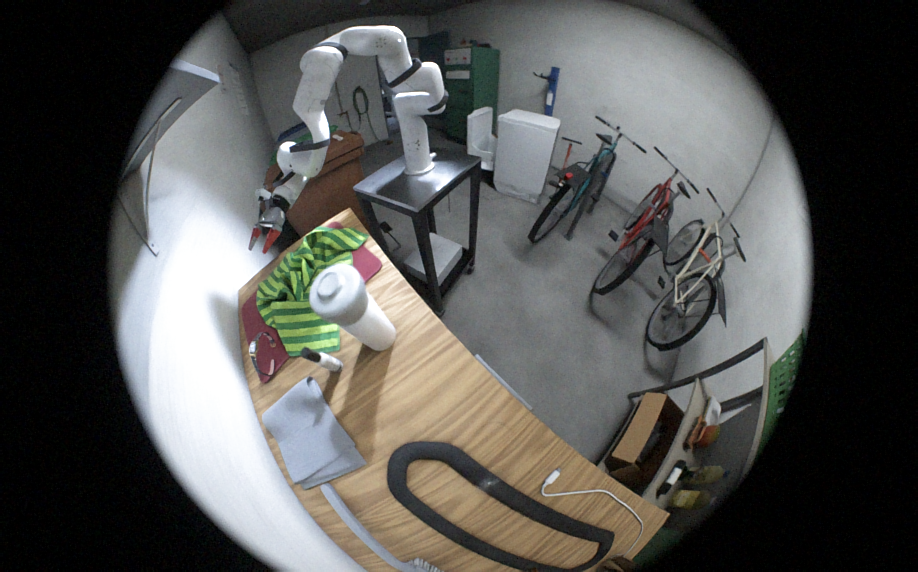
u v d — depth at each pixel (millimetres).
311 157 358
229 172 475
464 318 1286
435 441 227
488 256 1579
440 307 1169
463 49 1659
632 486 357
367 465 193
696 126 682
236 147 569
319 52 185
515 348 1161
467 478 190
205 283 229
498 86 2263
